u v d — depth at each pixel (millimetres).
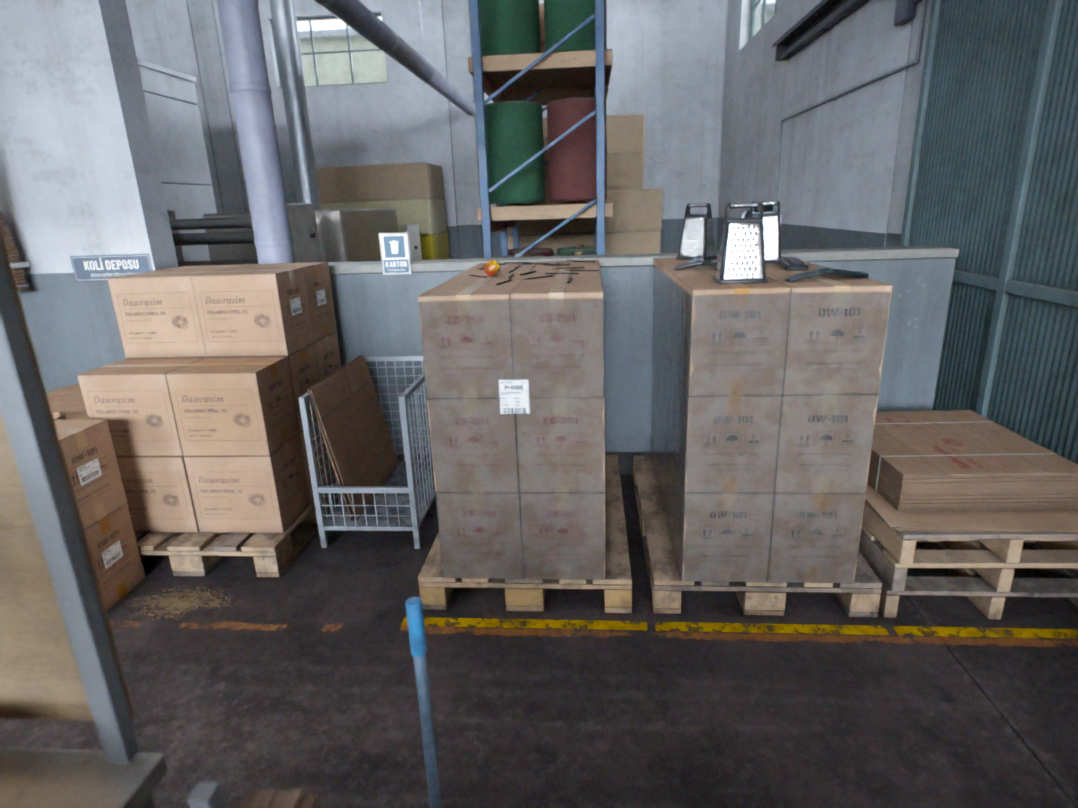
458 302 2023
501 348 2057
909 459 2355
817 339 1973
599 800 1597
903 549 2150
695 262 2502
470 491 2217
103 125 3161
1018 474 2214
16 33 3063
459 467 2194
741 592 2322
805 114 5945
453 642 2199
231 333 2747
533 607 2344
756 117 7681
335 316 3364
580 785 1640
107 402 2578
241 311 2714
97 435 2396
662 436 2823
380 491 2746
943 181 3469
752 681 1973
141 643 2250
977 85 3155
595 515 2210
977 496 2243
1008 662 2016
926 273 3077
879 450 2447
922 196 3687
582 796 1609
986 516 2216
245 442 2585
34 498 666
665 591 2283
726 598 2389
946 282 3082
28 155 3233
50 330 3510
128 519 2564
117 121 3150
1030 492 2234
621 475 3503
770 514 2160
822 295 1932
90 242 3344
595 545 2246
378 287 3300
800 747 1731
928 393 3249
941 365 3513
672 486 2494
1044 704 1846
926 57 3584
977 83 3155
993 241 3049
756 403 2048
